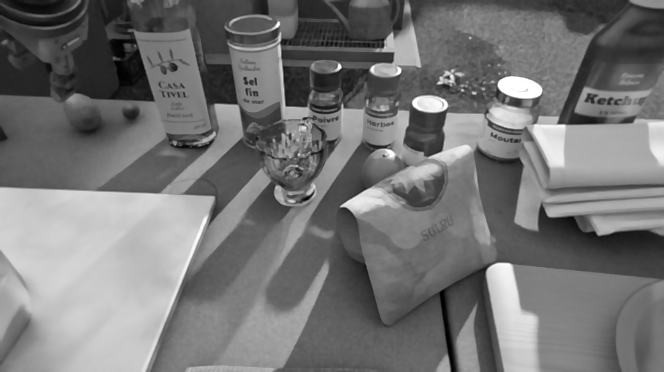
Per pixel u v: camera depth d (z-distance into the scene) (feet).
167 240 1.355
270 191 1.597
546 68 8.741
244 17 1.602
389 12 9.081
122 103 2.099
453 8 11.549
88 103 1.830
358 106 7.622
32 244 1.346
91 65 7.038
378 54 8.808
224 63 8.851
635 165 1.311
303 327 1.167
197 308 1.214
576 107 1.611
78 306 1.173
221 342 1.135
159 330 1.117
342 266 1.326
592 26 10.466
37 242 1.352
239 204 1.543
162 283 1.229
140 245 1.340
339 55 8.887
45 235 1.374
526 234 1.430
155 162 1.735
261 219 1.484
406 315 1.195
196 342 1.136
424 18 10.986
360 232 1.082
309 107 1.733
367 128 1.742
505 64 8.898
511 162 1.731
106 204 1.484
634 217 1.302
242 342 1.135
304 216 1.495
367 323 1.176
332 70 1.625
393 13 10.051
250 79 1.591
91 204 1.484
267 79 1.603
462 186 1.241
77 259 1.298
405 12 11.220
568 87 8.109
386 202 1.115
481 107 7.575
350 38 9.766
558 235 1.426
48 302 1.184
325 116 1.714
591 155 1.386
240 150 1.797
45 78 6.002
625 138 1.453
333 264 1.332
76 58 6.625
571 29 10.333
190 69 1.580
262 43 1.507
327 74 1.609
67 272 1.261
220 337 1.146
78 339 1.099
